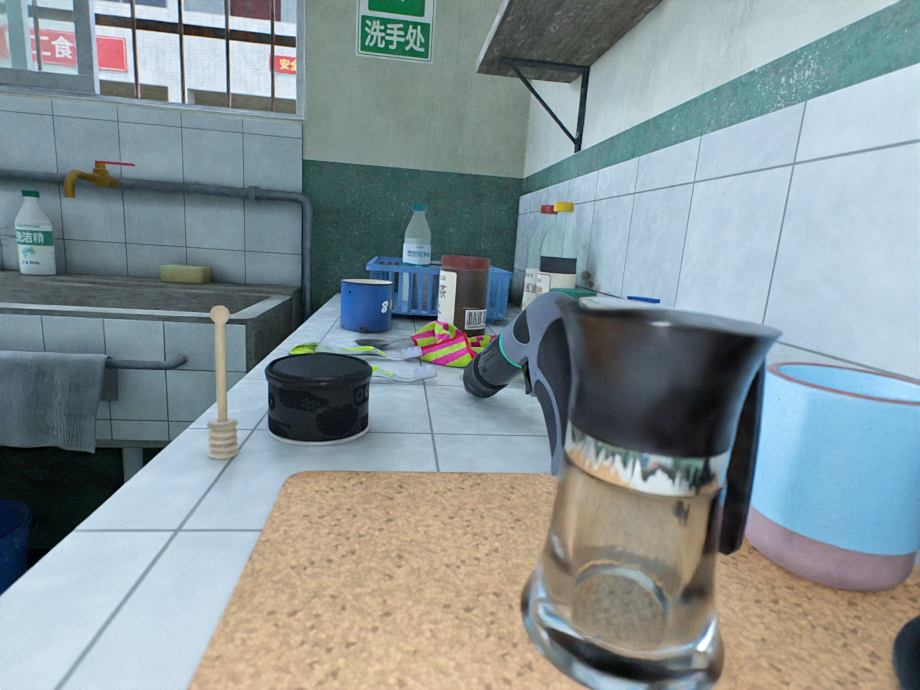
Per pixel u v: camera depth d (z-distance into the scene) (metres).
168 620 0.216
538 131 1.279
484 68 0.985
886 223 0.345
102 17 1.408
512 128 1.388
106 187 1.298
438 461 0.388
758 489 0.283
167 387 0.932
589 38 0.811
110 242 1.326
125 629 0.209
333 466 0.368
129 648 0.200
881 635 0.232
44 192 1.284
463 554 0.270
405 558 0.263
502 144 1.393
